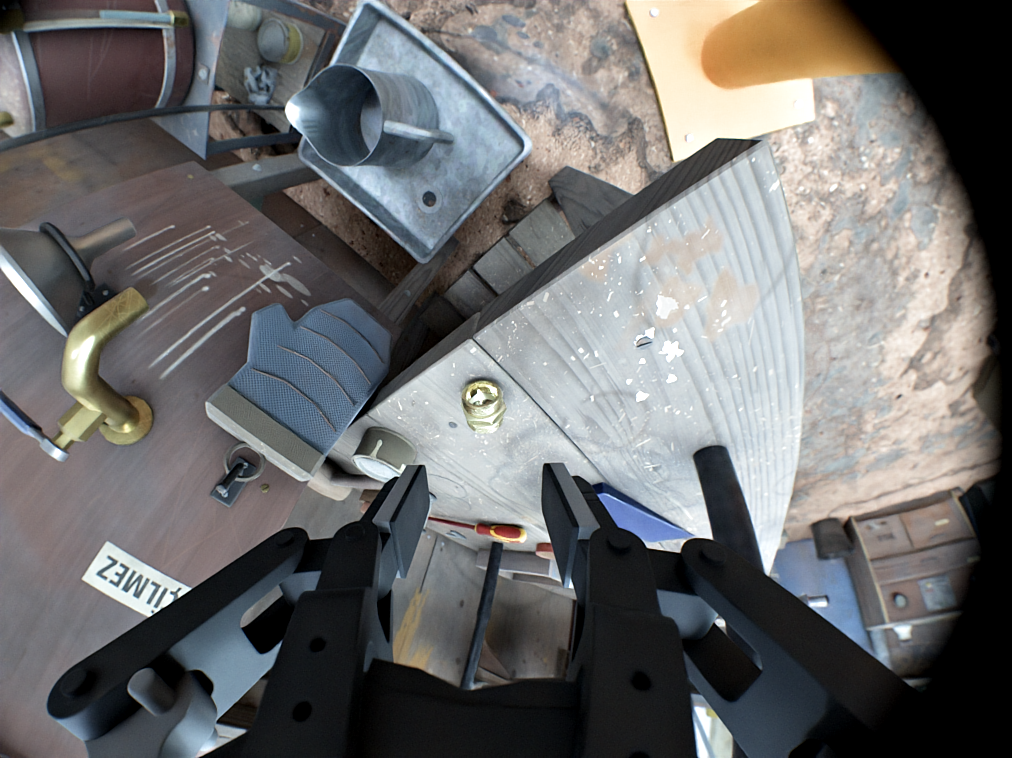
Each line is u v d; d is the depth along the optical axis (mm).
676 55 296
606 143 509
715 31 209
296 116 282
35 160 303
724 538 133
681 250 98
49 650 88
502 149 391
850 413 616
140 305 131
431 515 599
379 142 289
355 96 337
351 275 924
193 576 186
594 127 492
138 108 241
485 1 344
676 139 426
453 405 250
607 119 467
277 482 268
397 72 331
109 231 161
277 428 234
